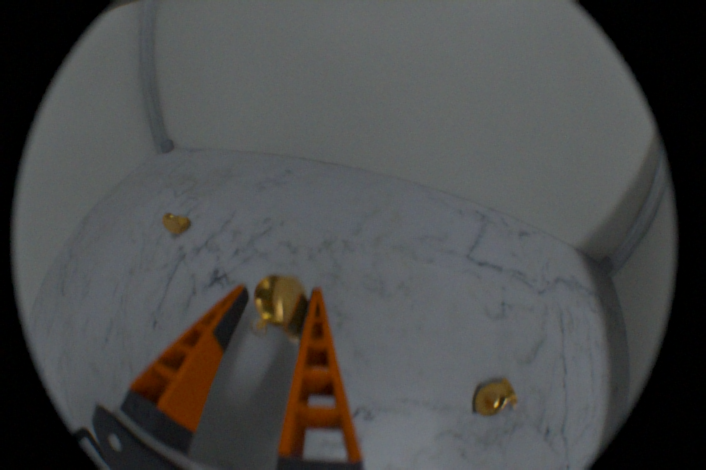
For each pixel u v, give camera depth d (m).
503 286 0.222
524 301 0.205
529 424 0.094
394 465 0.096
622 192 0.136
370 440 0.114
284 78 0.306
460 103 0.250
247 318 0.183
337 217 0.296
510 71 0.172
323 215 0.297
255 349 0.163
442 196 0.359
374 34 0.213
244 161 0.416
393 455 0.103
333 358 0.067
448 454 0.097
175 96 0.373
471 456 0.090
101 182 0.313
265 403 0.130
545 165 0.241
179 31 0.213
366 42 0.227
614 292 0.193
